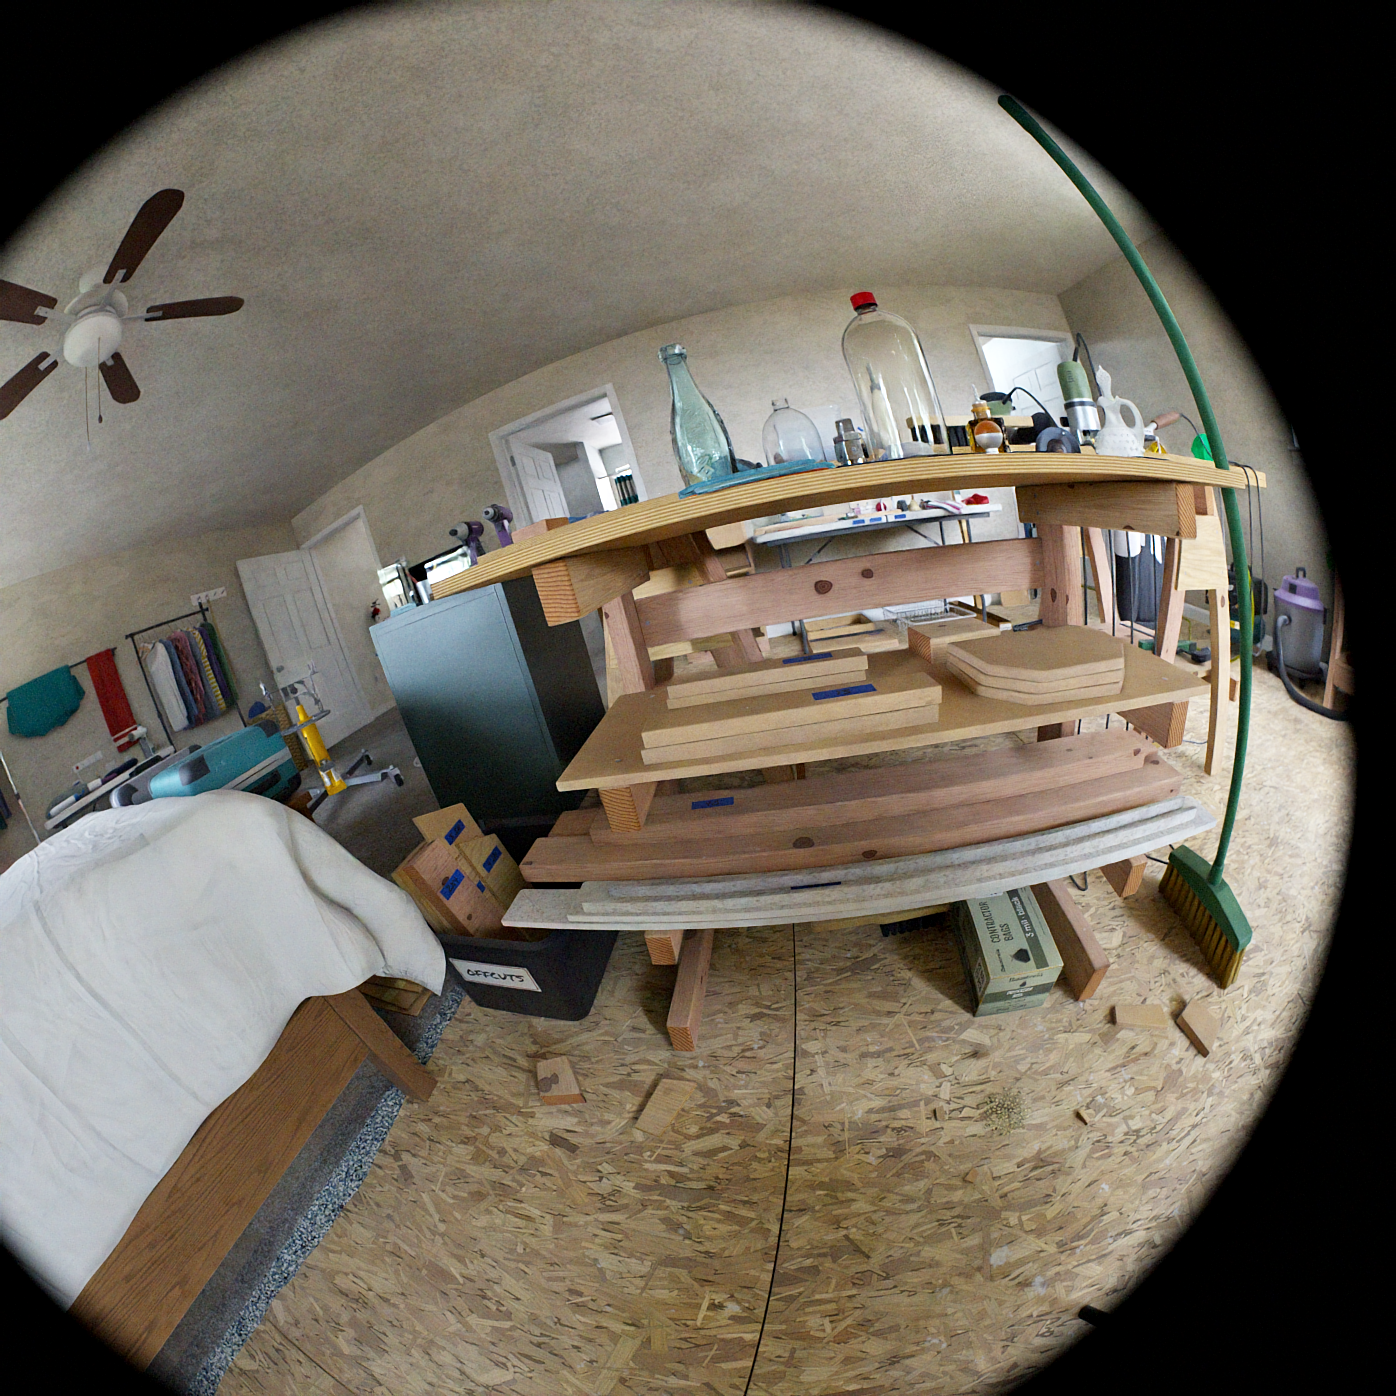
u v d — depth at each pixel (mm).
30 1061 138
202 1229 231
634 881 691
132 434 1270
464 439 3168
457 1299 321
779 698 478
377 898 584
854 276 1682
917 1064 493
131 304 581
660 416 2722
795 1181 412
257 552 3606
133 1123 211
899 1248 257
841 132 517
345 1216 447
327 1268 344
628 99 498
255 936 450
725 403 2552
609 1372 207
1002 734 1163
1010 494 2091
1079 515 352
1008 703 372
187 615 2707
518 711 1264
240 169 352
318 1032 537
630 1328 267
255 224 613
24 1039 143
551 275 1614
